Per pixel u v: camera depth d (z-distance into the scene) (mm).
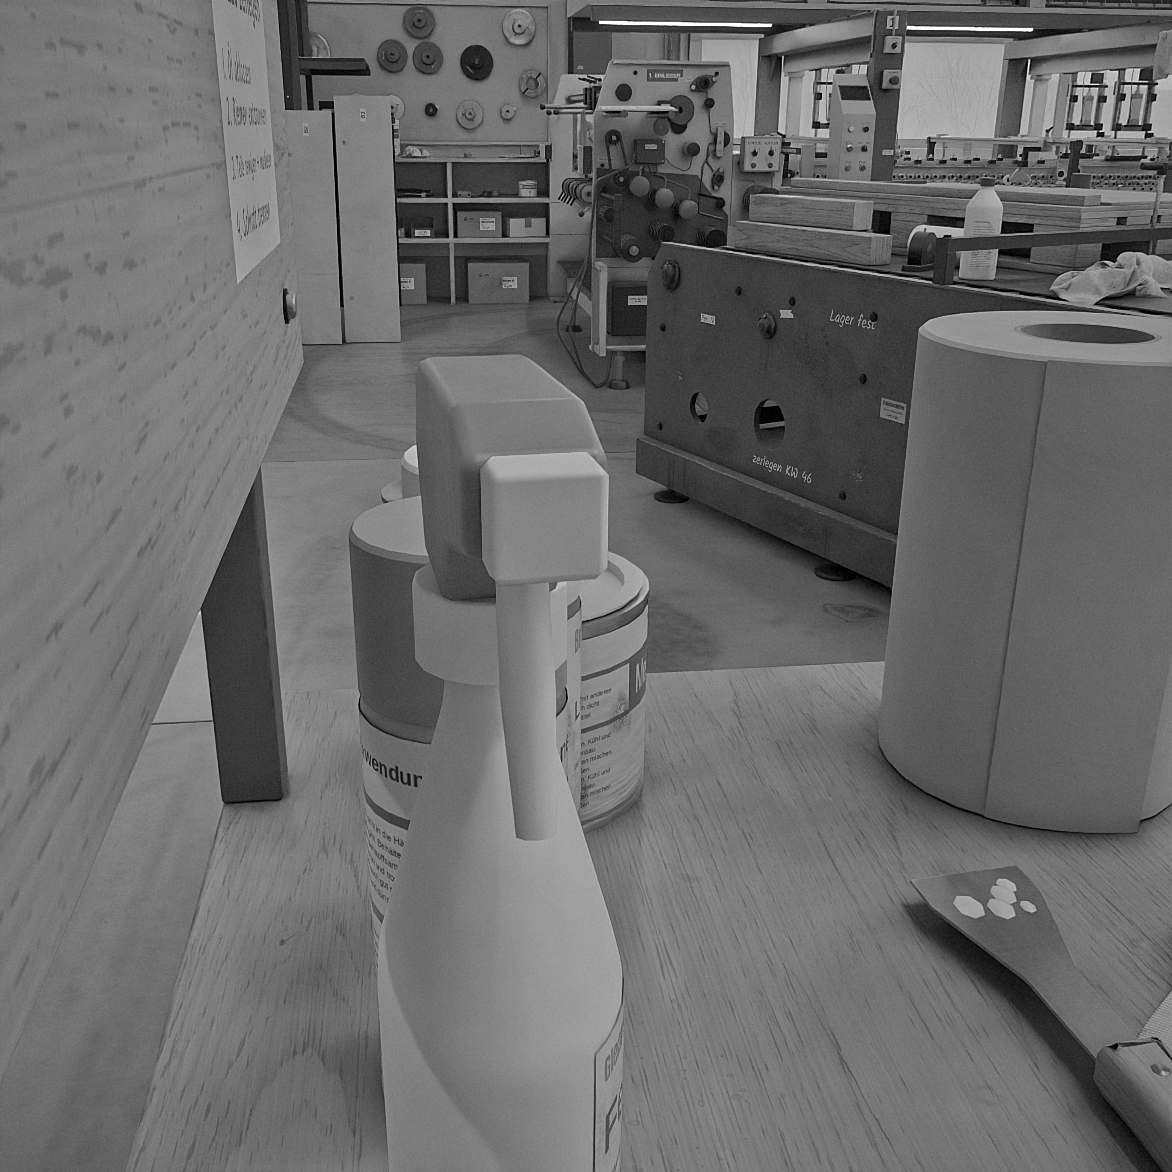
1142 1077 409
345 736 679
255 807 608
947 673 596
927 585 598
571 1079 277
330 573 3430
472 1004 273
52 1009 1743
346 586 3335
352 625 3078
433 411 244
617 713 581
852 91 5396
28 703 175
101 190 228
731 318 3651
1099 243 3218
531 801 234
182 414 298
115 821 2211
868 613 3174
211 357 344
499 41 8288
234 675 588
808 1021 466
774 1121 419
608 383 5954
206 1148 406
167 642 270
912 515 607
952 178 6563
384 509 379
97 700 211
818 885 549
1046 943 490
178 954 1860
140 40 268
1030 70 7284
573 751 471
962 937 514
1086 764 577
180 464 293
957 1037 458
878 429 3180
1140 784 581
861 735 684
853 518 3321
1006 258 3418
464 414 218
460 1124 279
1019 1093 432
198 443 318
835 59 6244
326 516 3924
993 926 501
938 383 572
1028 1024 465
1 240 171
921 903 537
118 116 244
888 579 3175
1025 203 3313
